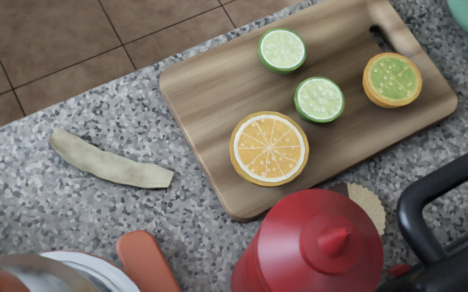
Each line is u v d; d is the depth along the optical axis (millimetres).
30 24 1593
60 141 526
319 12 596
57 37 1586
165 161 537
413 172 559
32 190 514
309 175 527
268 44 547
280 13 613
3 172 517
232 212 507
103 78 1554
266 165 489
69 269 235
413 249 437
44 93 1520
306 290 314
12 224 501
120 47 1595
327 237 298
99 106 551
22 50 1561
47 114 543
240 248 514
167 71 553
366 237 327
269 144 496
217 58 564
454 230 541
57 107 546
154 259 479
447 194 554
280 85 559
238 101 548
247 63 565
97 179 524
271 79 561
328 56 578
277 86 559
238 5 1688
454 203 551
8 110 1492
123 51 1591
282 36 552
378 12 604
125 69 1571
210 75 556
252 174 484
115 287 298
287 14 613
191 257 506
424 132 577
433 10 635
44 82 1532
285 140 499
